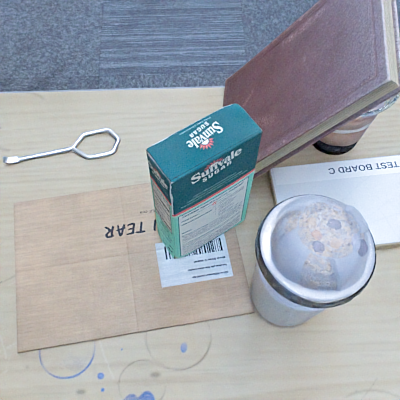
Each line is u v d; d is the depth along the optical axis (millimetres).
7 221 610
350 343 546
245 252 591
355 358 539
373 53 454
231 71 1855
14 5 2003
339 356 540
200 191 472
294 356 540
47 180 634
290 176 620
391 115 674
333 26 519
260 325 555
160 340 548
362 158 631
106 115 676
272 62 597
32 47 1910
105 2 2008
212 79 1840
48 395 525
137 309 558
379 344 545
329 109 480
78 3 2006
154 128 667
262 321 557
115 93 692
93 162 645
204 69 1860
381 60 443
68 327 550
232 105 462
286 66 569
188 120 672
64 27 1952
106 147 654
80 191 627
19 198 623
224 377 532
